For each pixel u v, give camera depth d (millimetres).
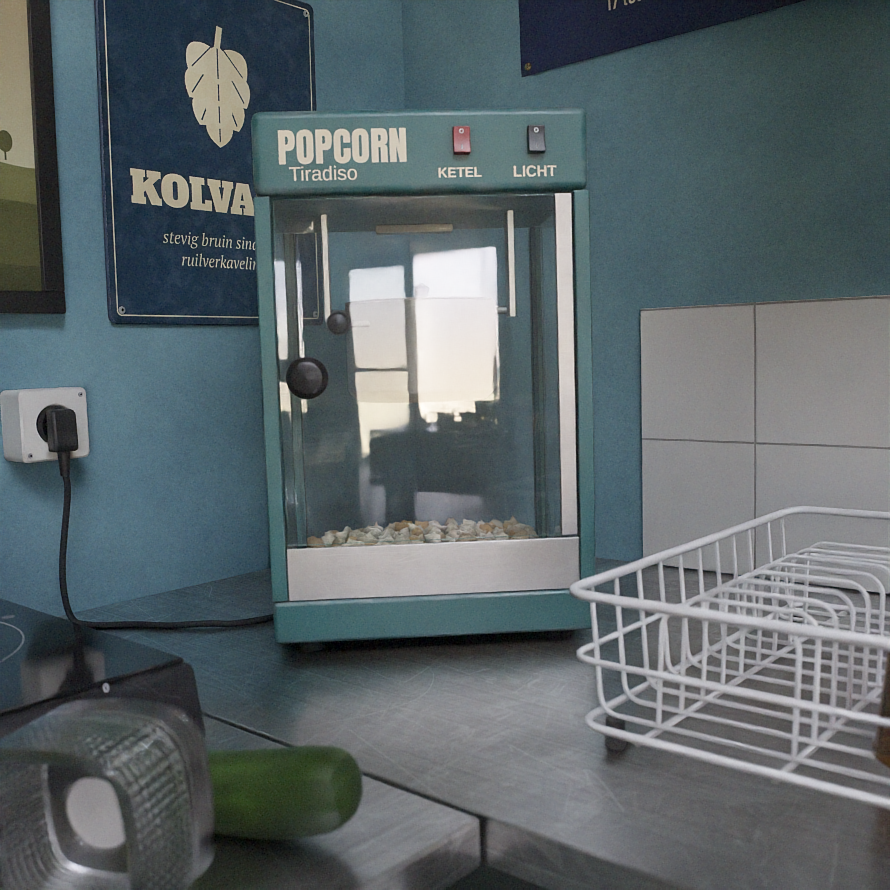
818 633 496
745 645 832
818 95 982
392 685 761
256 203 799
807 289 1009
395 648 857
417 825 530
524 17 1206
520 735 652
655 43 1095
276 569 828
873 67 944
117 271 1030
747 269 1050
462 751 629
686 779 576
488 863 541
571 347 826
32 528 977
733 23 1033
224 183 1127
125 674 601
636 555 1175
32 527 977
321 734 665
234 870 487
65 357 996
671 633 875
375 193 810
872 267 964
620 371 1166
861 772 522
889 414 960
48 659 634
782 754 551
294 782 487
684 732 590
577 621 850
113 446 1041
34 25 936
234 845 513
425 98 1327
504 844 532
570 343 825
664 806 543
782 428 1034
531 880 522
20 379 961
